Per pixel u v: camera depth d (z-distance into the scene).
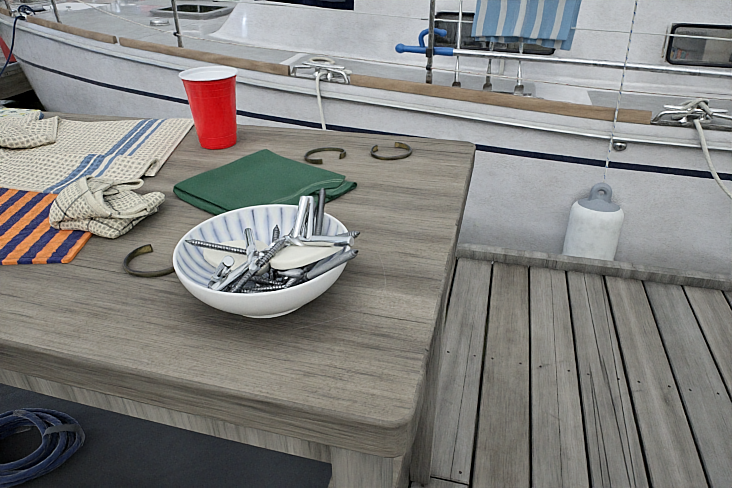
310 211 0.521
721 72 1.950
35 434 1.112
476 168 2.362
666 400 1.478
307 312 0.482
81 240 0.597
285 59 2.860
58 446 1.017
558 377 1.567
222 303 0.424
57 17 3.621
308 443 0.470
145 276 0.535
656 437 1.369
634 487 1.244
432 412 1.131
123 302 0.499
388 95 2.373
